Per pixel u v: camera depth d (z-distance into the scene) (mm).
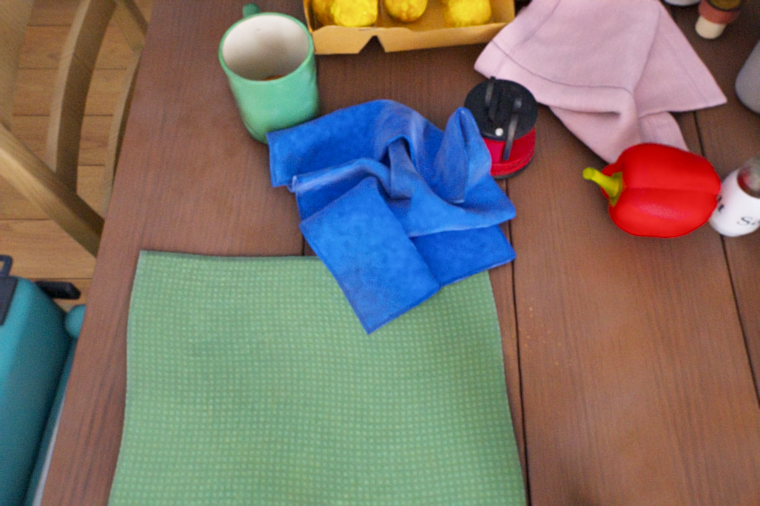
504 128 598
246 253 615
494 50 677
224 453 536
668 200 555
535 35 699
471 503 515
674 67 691
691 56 697
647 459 529
